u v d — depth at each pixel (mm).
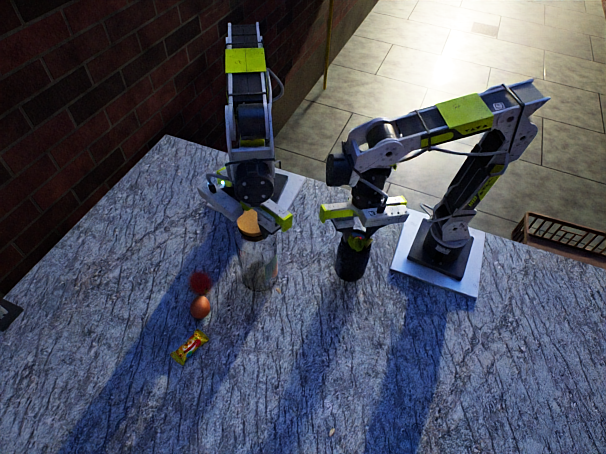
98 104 1162
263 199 616
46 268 935
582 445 728
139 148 1400
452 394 782
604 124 2881
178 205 1078
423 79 3181
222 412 747
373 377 799
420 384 793
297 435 726
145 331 844
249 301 899
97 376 780
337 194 1126
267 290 919
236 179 591
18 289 896
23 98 940
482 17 4014
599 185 2452
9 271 1061
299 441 720
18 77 912
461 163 2536
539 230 2196
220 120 1876
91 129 1169
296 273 952
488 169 726
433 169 2489
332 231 1039
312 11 2511
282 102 2551
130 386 770
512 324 885
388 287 936
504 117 627
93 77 1113
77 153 1149
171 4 1307
